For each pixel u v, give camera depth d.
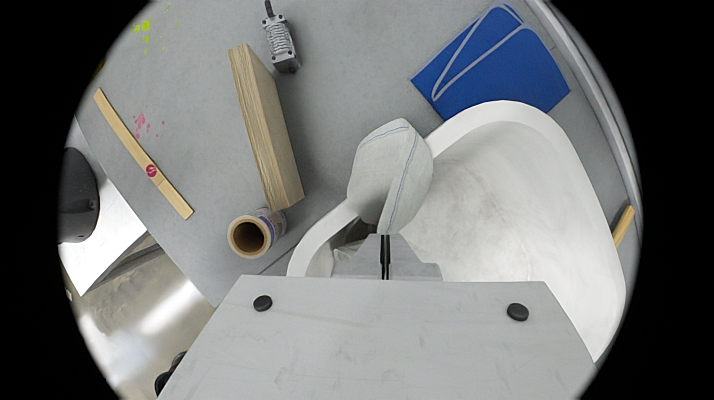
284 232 0.383
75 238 0.492
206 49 0.338
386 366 0.061
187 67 0.343
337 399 0.054
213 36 0.334
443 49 0.329
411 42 0.333
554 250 0.313
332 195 0.376
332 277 0.101
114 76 0.344
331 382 0.058
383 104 0.350
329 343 0.068
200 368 0.062
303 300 0.083
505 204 0.351
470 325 0.069
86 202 0.495
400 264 0.104
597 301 0.275
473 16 0.322
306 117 0.355
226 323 0.076
